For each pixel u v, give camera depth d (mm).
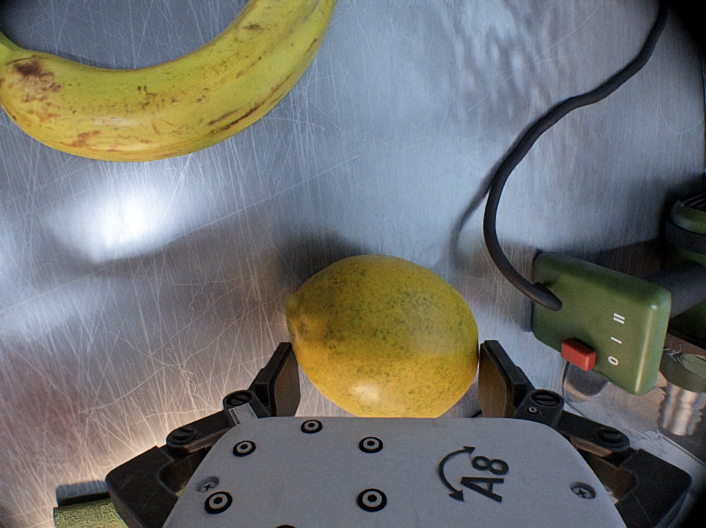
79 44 131
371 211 192
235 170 165
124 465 109
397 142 185
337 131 174
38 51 118
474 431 94
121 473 105
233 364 191
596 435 104
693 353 216
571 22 198
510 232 225
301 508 71
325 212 184
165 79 123
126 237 158
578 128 221
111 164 148
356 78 170
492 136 202
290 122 166
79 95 115
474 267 224
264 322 190
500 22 184
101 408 175
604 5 202
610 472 97
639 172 251
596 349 201
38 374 161
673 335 267
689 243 239
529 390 133
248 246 176
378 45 169
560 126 215
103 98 117
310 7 130
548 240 238
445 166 198
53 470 175
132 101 120
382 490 74
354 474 80
